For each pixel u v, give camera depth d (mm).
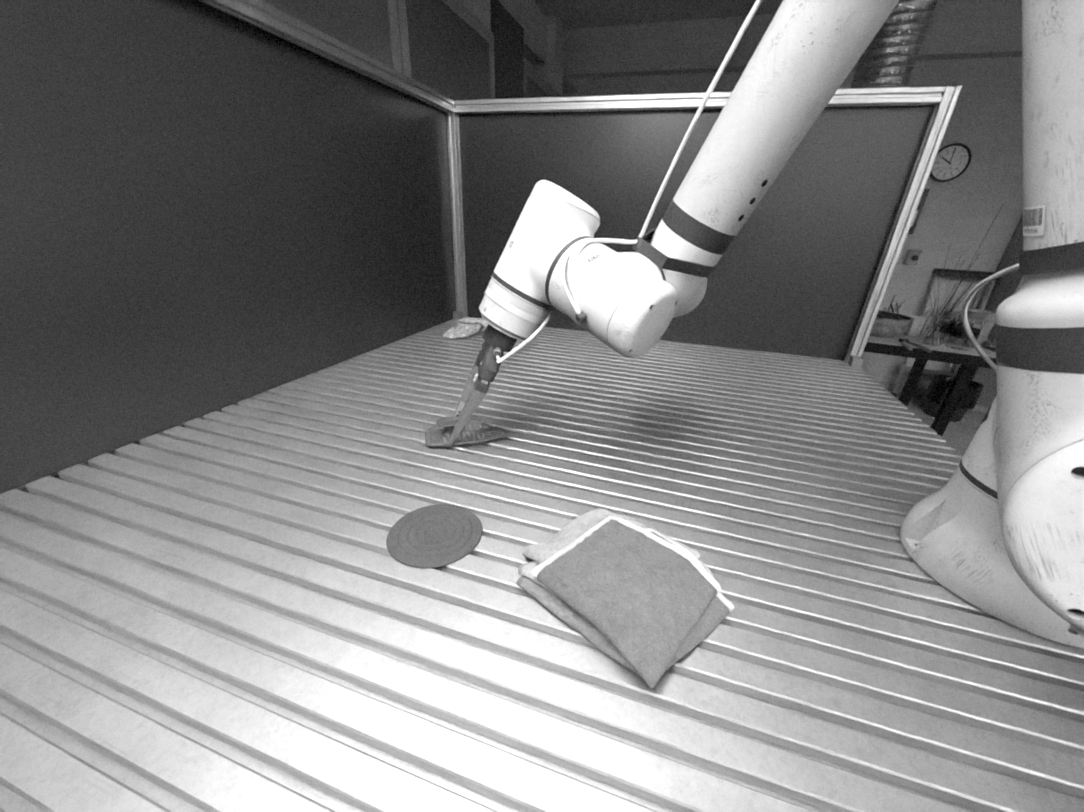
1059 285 254
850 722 326
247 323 790
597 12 3004
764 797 276
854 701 335
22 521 480
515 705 322
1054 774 294
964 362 2003
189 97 642
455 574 449
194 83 645
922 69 2858
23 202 500
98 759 288
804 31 399
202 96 658
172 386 687
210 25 651
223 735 296
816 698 336
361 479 585
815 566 470
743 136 459
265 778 274
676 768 289
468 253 1450
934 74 2849
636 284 466
